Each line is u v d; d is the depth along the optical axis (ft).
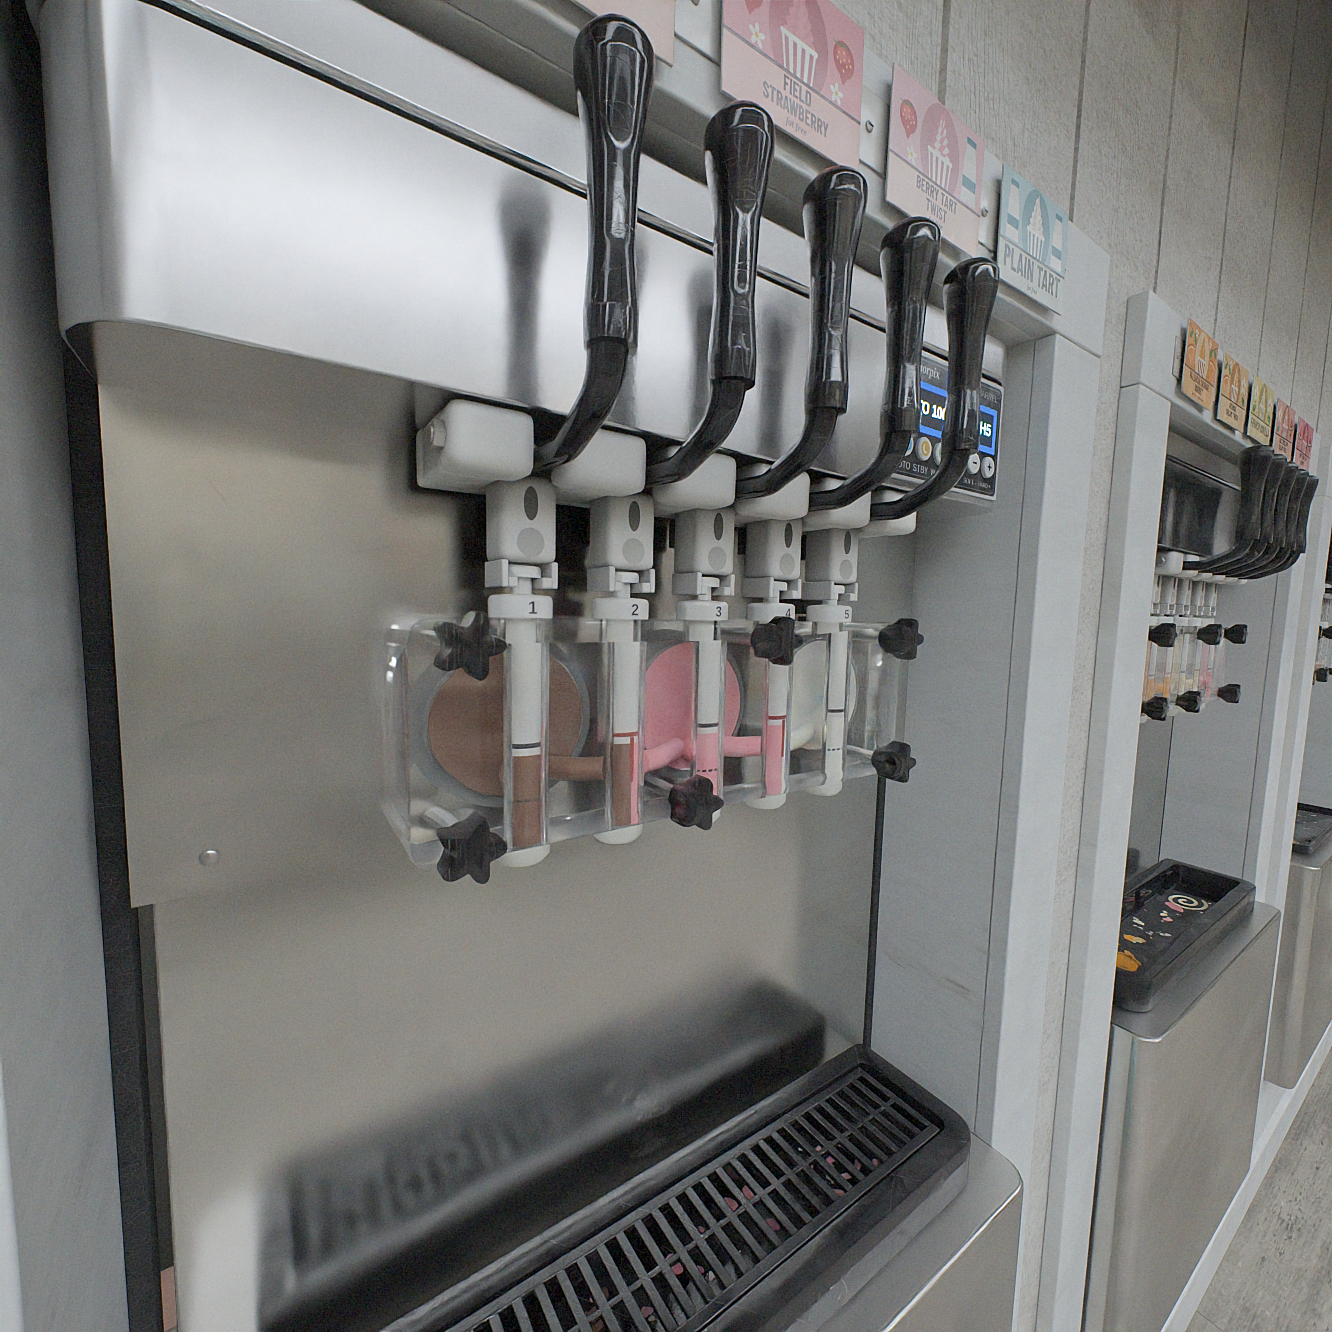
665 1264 1.329
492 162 0.834
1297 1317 3.572
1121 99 1.828
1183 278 2.224
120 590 0.869
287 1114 1.128
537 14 0.786
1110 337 1.930
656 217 0.975
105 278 0.641
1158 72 1.954
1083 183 1.744
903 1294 1.401
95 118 0.626
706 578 1.256
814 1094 1.814
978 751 1.840
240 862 0.981
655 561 1.381
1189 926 2.843
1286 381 3.113
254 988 1.079
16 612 0.680
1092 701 2.096
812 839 1.903
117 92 0.626
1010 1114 1.892
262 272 0.702
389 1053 1.223
